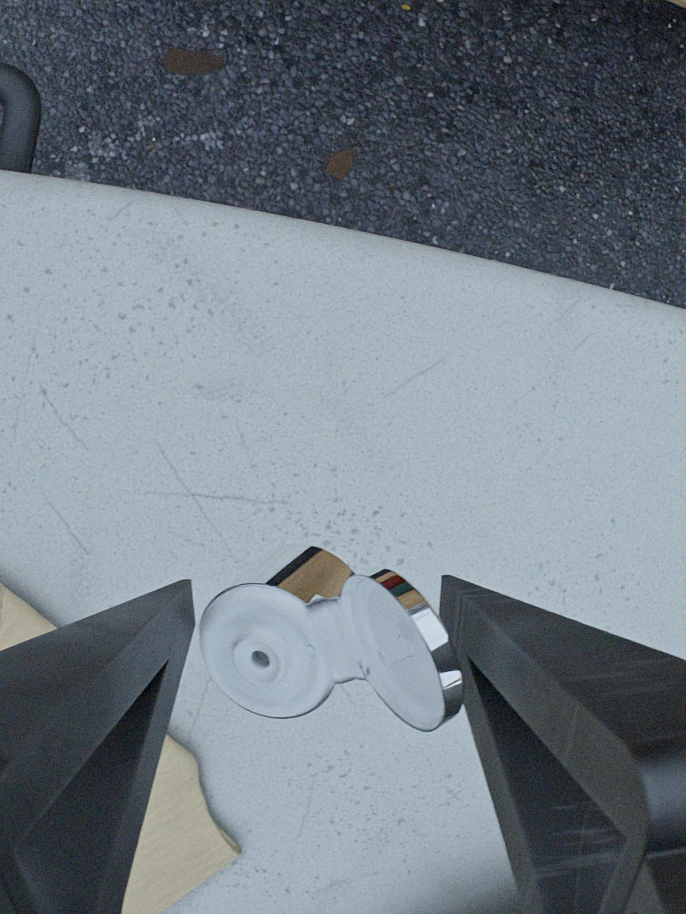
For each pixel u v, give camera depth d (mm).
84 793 106
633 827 70
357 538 287
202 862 302
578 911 93
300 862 317
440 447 284
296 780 307
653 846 67
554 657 97
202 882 307
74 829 101
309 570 148
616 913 72
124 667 104
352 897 325
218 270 260
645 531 303
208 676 292
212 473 275
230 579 284
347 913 327
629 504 299
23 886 71
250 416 273
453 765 315
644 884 67
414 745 310
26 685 88
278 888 318
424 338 275
